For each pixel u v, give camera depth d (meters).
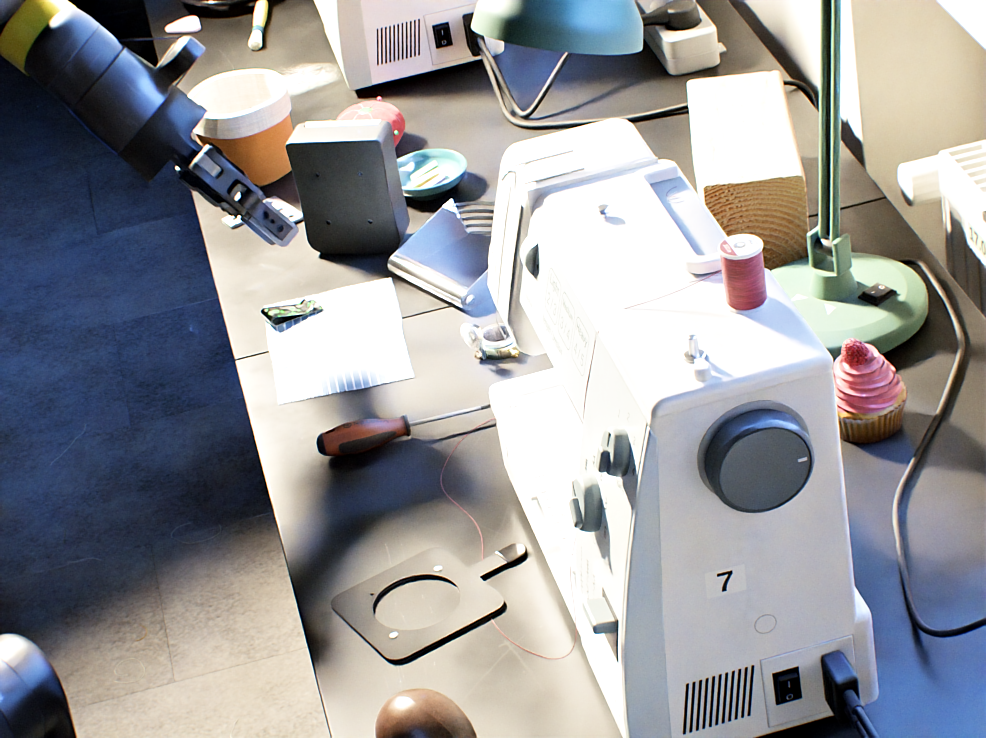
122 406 3.522
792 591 1.540
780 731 1.609
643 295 1.551
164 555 3.189
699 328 1.505
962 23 1.900
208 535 3.212
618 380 1.507
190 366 3.587
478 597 1.778
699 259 1.557
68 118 4.391
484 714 1.671
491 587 1.785
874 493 1.814
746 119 2.160
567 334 1.615
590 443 1.567
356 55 2.510
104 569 3.184
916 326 1.978
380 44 2.511
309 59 2.634
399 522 1.878
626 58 2.513
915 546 1.753
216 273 2.261
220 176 1.966
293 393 2.059
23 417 3.539
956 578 1.715
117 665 3.005
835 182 1.956
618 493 1.511
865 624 1.567
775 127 2.140
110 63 1.978
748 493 1.466
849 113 2.391
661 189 1.665
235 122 2.345
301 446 1.990
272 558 3.146
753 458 1.454
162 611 3.088
